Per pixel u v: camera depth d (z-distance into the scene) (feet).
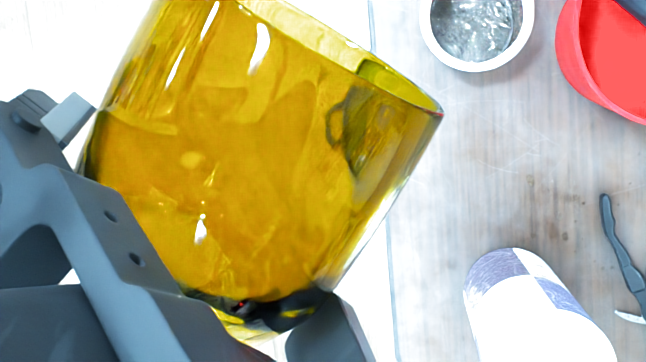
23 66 4.289
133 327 0.238
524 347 1.188
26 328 0.217
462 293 1.717
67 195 0.279
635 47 1.556
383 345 4.229
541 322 1.177
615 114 1.604
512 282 1.377
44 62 4.266
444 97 1.653
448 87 1.648
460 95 1.647
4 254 0.288
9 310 0.218
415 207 1.702
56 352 0.219
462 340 1.735
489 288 1.430
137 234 0.297
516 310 1.214
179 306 0.251
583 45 1.570
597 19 1.558
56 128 0.384
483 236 1.689
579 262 1.666
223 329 0.264
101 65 4.218
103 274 0.254
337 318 0.542
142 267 0.273
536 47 1.607
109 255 0.259
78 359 0.225
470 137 1.658
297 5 3.999
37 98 0.440
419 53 1.646
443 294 1.724
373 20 1.651
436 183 1.686
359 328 0.536
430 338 1.746
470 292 1.569
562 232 1.661
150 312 0.237
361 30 3.969
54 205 0.281
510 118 1.639
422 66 1.650
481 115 1.647
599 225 1.646
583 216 1.648
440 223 1.699
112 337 0.242
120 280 0.249
